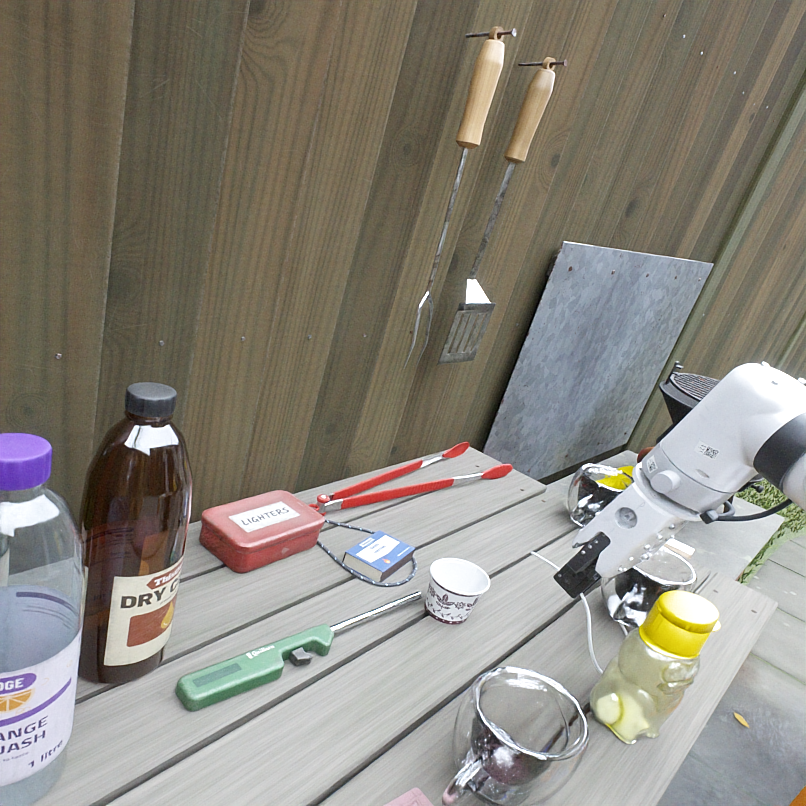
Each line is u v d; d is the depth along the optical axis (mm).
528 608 749
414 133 762
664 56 1096
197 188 595
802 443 466
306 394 840
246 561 685
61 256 539
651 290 1497
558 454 1576
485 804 498
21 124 478
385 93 698
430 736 547
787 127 1645
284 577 703
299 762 496
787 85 1573
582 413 1559
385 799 483
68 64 478
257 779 475
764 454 490
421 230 861
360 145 710
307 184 693
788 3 1337
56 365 581
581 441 1654
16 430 587
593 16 899
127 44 495
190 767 472
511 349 1192
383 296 858
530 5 792
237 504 744
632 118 1102
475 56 778
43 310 551
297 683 571
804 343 3776
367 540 774
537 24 829
